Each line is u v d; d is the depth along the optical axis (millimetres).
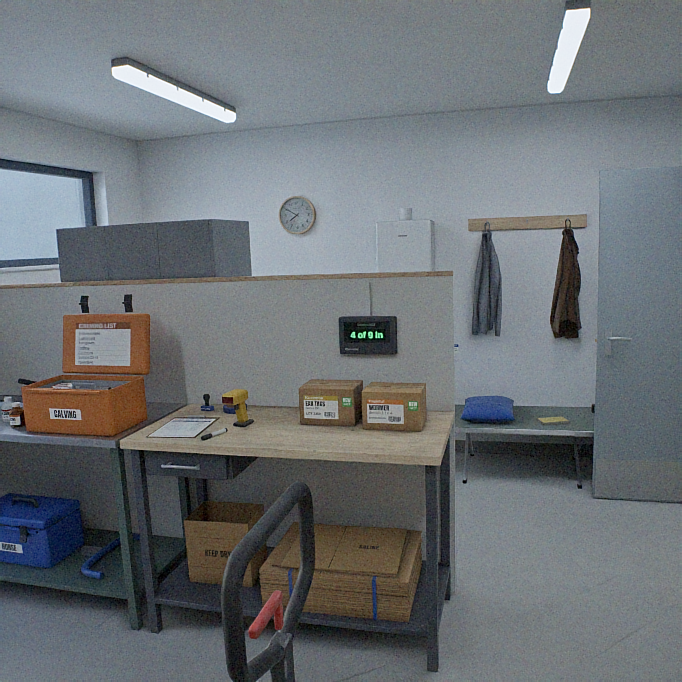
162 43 2799
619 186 3611
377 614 2468
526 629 2635
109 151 4855
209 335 3048
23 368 3368
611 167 4340
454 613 2782
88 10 2356
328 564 2545
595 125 4322
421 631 2380
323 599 2511
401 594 2424
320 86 3717
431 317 2760
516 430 4151
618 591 2880
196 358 3086
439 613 2491
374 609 2461
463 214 4651
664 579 2955
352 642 2605
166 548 3137
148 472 2576
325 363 2920
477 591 2952
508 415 4216
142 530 2632
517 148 4480
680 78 3711
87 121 4353
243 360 3023
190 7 2393
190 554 2784
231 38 2784
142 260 3103
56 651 2587
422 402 2546
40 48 2754
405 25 2706
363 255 4892
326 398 2628
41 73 3137
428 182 4678
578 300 4541
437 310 2749
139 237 3087
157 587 2701
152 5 2350
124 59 2964
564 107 4355
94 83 3392
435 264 4763
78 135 4489
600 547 3310
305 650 2563
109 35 2650
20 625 2779
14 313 3326
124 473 2642
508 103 4351
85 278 3204
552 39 2944
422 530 2931
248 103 4076
